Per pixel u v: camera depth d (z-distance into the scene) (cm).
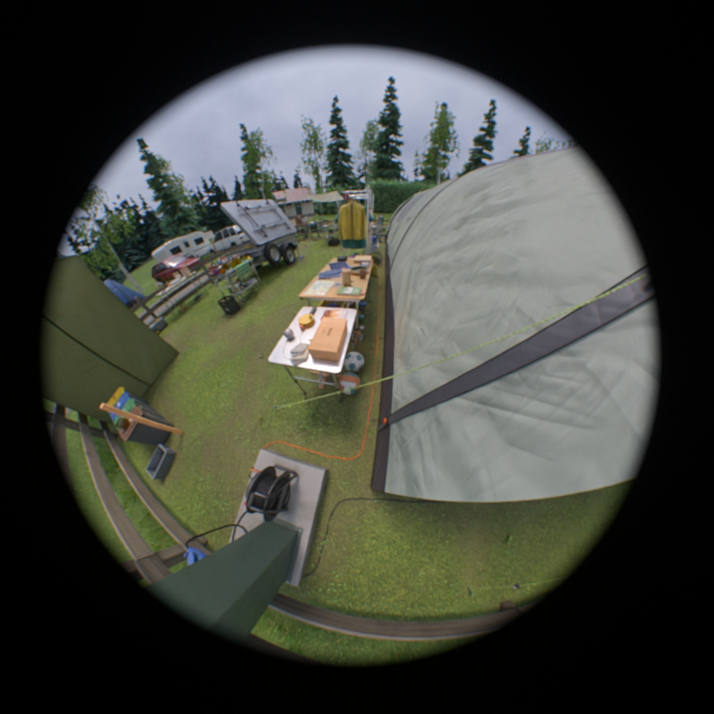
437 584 40.0
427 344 59.1
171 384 142.2
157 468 70.8
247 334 196.8
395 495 81.0
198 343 193.1
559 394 13.8
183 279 256.7
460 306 44.7
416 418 50.6
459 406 33.6
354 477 90.6
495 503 65.1
